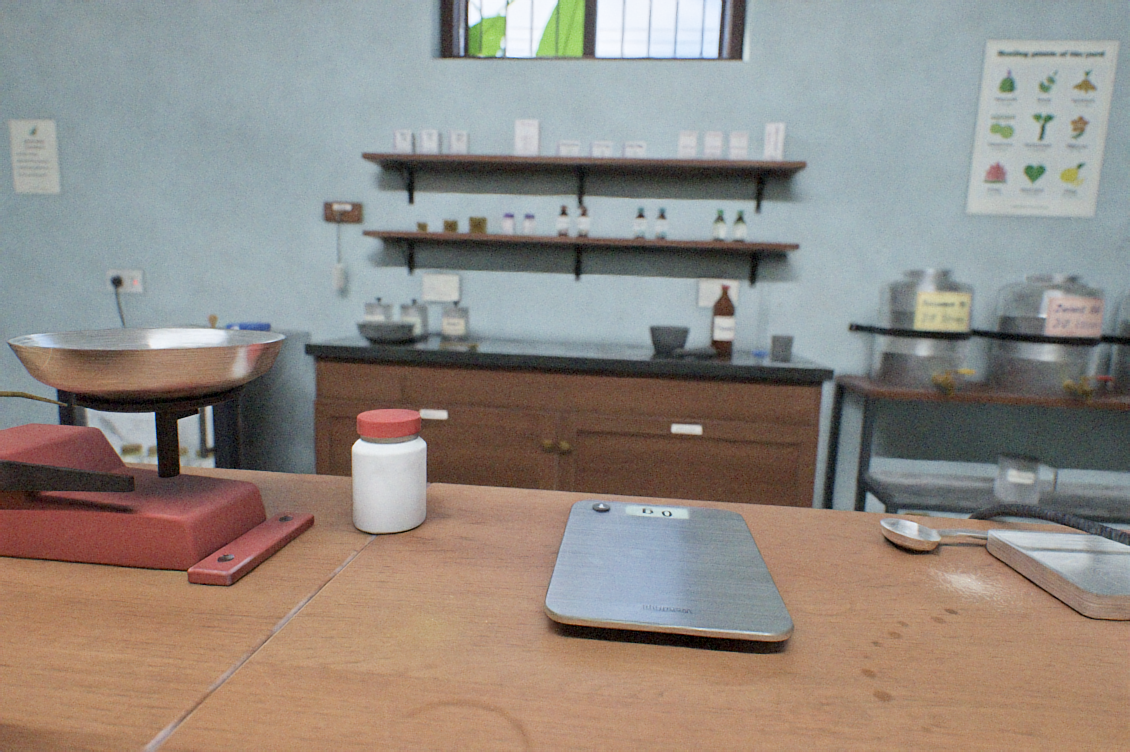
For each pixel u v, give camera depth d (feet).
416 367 6.337
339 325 7.959
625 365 6.028
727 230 7.350
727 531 1.754
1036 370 6.330
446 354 6.181
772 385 6.026
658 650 1.257
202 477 1.762
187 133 7.802
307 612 1.348
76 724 0.990
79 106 7.885
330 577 1.517
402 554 1.653
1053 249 7.047
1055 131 6.864
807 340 7.438
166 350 1.349
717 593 1.389
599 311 7.623
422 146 7.119
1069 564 1.724
